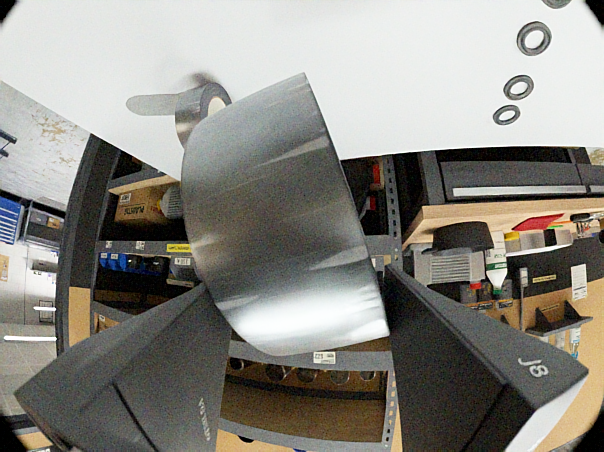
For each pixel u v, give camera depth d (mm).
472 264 904
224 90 387
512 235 742
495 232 716
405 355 67
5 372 1024
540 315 825
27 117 1035
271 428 753
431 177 652
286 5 234
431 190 643
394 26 252
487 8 178
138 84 343
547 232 684
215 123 79
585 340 662
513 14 167
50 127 1254
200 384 57
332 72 354
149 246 1029
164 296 1510
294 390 1116
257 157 64
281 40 293
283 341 77
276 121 66
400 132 504
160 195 1320
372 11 235
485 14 188
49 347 2343
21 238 2749
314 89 396
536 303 879
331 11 242
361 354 683
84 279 1086
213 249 66
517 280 946
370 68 338
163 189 1309
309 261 61
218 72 348
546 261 914
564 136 369
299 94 68
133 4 190
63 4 136
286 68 348
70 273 992
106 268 1211
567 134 357
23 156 1530
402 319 73
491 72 285
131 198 1282
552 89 259
